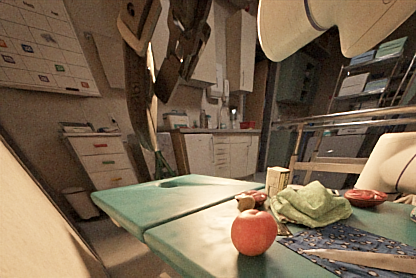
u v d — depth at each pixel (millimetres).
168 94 197
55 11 1362
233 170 3011
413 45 3146
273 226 230
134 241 1532
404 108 987
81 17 1468
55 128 1655
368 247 280
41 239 294
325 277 227
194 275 260
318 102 4481
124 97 1903
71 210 2040
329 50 3695
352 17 185
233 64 2466
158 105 2167
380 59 2151
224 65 2519
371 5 171
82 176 1965
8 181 352
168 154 2143
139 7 115
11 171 454
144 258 1294
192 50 174
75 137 1491
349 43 204
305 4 205
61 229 582
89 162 1635
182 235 349
